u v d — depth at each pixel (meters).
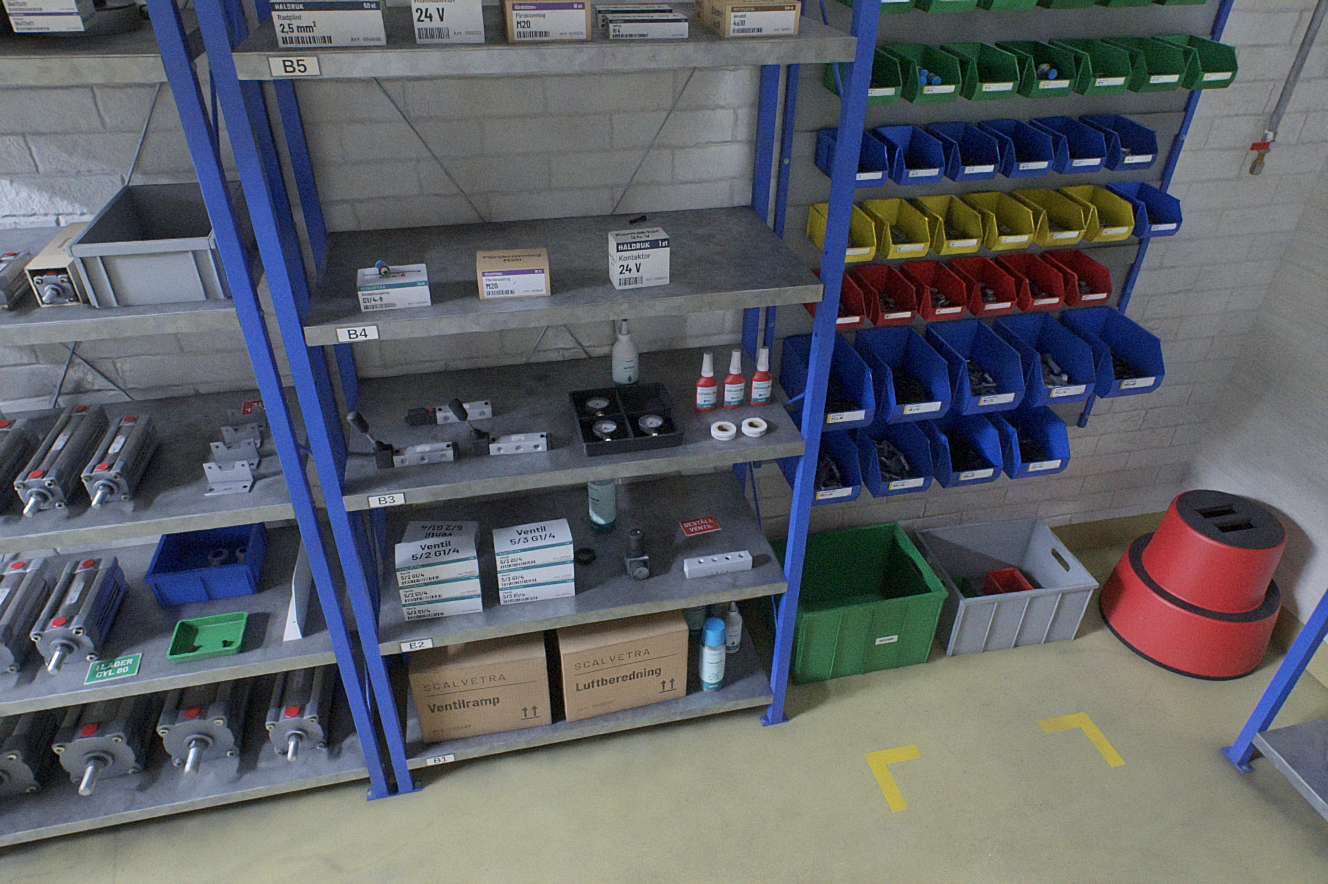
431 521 2.008
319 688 1.997
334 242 1.668
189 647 1.742
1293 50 1.987
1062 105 1.926
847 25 1.727
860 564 2.519
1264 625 2.272
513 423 1.758
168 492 1.553
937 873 1.883
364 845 1.922
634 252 1.469
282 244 1.304
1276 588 2.359
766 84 1.719
